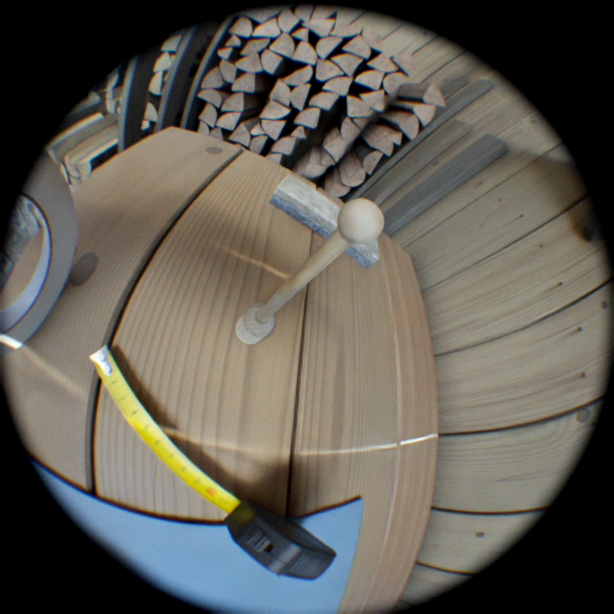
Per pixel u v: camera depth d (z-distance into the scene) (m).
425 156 0.348
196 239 0.127
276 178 0.215
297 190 0.182
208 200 0.145
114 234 0.088
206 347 0.107
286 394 0.125
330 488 0.110
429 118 0.294
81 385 0.053
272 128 0.418
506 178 0.170
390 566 0.084
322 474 0.113
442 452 0.198
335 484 0.113
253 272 0.145
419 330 0.272
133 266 0.094
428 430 0.203
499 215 0.197
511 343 0.165
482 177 0.222
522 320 0.155
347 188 0.607
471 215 0.253
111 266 0.083
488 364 0.190
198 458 0.079
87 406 0.052
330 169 0.721
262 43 0.137
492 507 0.080
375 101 0.300
